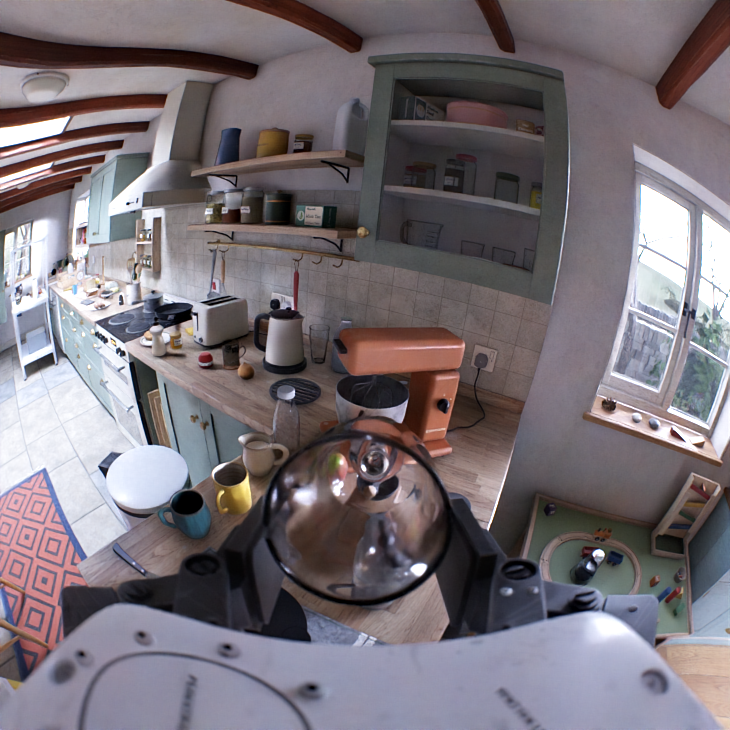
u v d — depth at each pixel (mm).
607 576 807
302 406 1136
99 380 2087
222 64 1020
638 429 971
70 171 2308
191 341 1533
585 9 235
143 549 527
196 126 1460
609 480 1089
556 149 615
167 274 2066
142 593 51
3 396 1932
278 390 810
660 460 933
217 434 1253
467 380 1287
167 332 1570
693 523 722
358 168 1220
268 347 1320
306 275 1495
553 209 687
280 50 1041
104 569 432
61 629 520
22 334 3232
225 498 657
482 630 64
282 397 806
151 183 1297
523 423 1233
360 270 1359
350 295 1419
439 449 939
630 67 390
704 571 517
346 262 1377
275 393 1192
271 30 792
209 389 1161
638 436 961
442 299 1234
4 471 1178
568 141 586
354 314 1440
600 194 816
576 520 1119
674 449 865
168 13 376
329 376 1351
